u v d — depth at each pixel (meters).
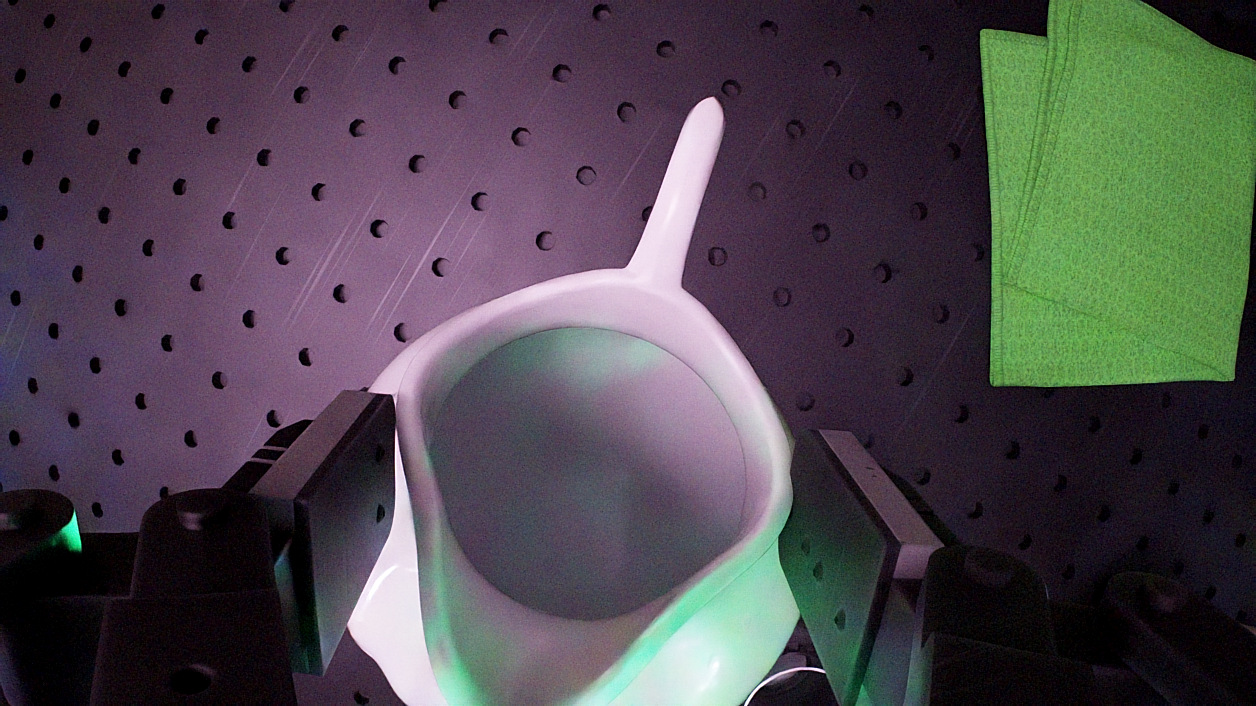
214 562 0.058
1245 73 0.482
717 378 0.133
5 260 0.502
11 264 0.502
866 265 0.506
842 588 0.087
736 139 0.500
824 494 0.098
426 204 0.502
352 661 0.522
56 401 0.509
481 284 0.505
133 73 0.494
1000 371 0.502
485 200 0.514
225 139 0.498
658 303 0.129
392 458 0.110
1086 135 0.485
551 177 0.501
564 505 0.188
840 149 0.501
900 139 0.500
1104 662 0.063
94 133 0.506
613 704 0.120
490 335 0.128
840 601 0.087
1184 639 0.058
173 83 0.495
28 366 0.507
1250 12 0.493
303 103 0.497
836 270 0.506
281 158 0.499
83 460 0.512
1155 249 0.493
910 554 0.077
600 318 0.137
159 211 0.501
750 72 0.497
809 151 0.501
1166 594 0.063
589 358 0.186
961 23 0.495
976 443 0.513
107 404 0.509
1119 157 0.486
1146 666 0.059
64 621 0.056
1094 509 0.517
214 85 0.496
